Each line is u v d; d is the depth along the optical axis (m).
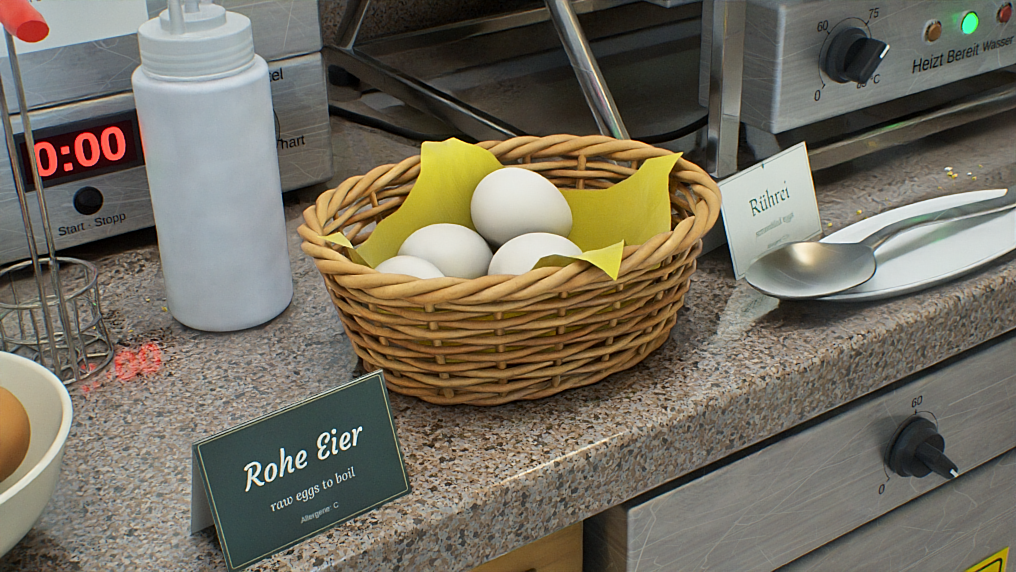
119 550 0.528
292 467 0.526
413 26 1.176
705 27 0.816
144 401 0.628
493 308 0.574
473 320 0.581
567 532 0.630
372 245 0.669
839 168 0.866
